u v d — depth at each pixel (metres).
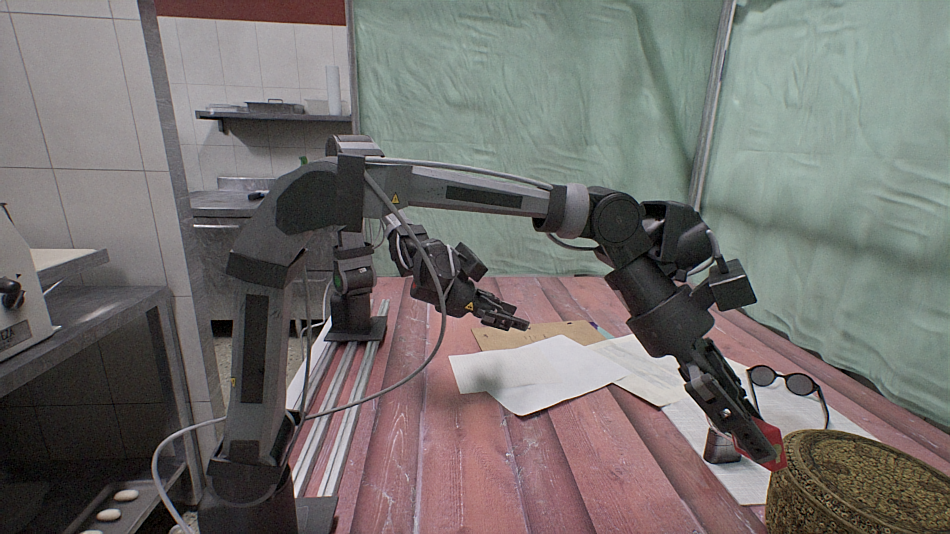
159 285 1.418
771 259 1.144
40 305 1.006
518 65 1.329
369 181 0.352
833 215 0.966
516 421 0.750
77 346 1.050
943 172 0.784
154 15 1.255
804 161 1.045
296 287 2.723
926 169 0.809
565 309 1.238
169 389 1.436
